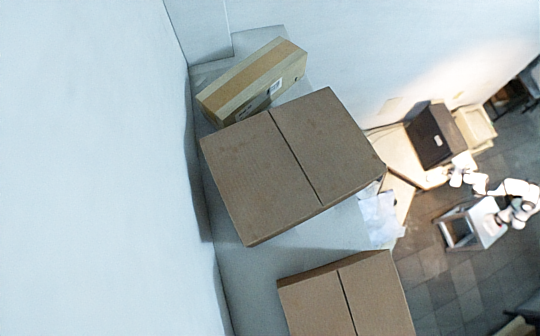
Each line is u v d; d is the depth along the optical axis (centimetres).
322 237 51.0
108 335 11.7
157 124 33.3
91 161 15.8
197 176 52.7
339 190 40.9
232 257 49.5
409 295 198.0
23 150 9.3
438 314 188.1
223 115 51.6
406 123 178.7
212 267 44.2
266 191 41.0
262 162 43.0
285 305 34.9
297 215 39.4
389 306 34.1
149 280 19.8
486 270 200.6
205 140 44.7
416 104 165.0
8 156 8.3
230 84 54.8
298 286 36.0
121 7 24.6
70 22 14.3
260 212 39.7
